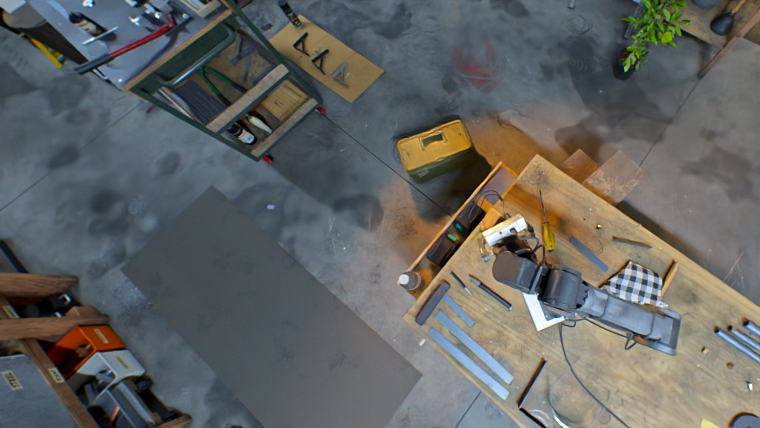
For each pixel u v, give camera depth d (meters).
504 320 0.981
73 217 1.931
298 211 1.930
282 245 1.866
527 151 2.044
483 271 1.028
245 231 1.891
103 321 1.720
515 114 2.132
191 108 1.608
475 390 1.621
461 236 1.267
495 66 2.257
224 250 1.857
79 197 1.972
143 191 1.980
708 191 1.948
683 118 2.111
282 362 1.667
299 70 2.261
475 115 2.132
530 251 0.633
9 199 1.971
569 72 2.235
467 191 1.962
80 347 1.653
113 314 1.753
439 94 2.187
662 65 2.247
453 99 2.173
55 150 2.076
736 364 0.937
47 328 1.513
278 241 1.873
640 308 0.592
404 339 1.700
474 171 2.004
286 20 2.408
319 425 1.576
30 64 2.298
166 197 1.966
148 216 1.927
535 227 1.072
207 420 1.590
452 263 1.037
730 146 2.043
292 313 1.744
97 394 1.584
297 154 2.052
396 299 1.765
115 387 1.515
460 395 1.615
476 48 2.309
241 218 1.916
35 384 1.349
